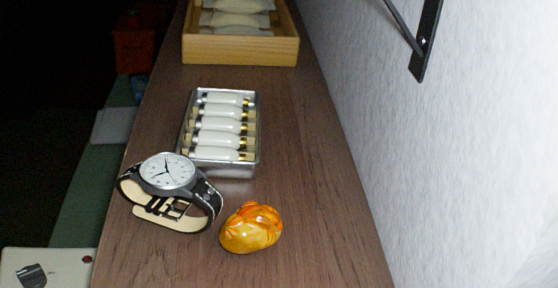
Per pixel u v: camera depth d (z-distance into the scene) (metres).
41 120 2.587
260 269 0.329
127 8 3.060
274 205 0.389
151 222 0.356
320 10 0.652
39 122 2.567
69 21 3.995
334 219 0.381
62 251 0.465
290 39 0.595
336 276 0.329
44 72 3.101
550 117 0.166
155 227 0.354
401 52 0.342
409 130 0.325
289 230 0.366
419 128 0.307
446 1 0.264
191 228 0.349
